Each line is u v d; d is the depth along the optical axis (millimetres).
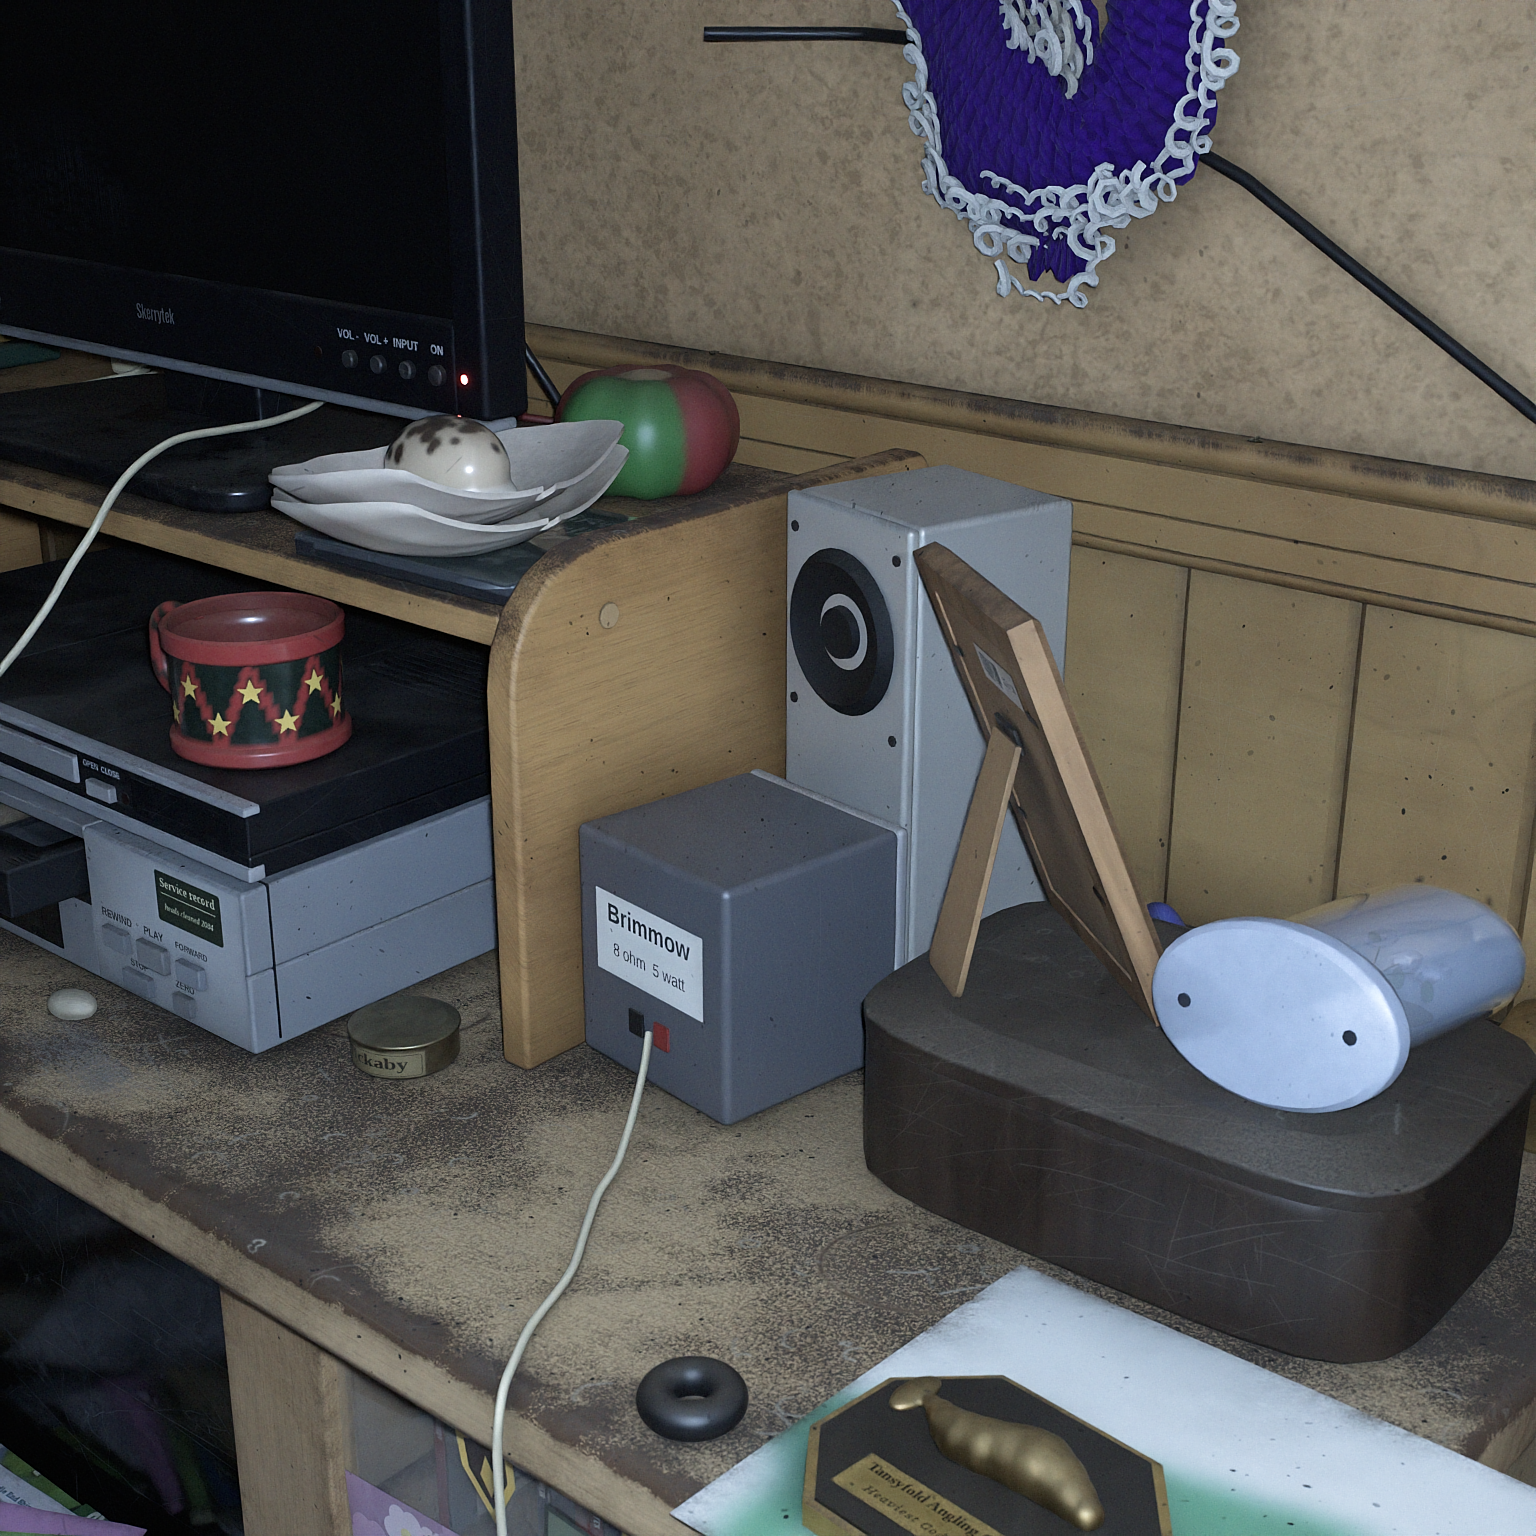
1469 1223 837
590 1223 896
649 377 1147
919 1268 871
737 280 1303
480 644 1209
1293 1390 791
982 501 1026
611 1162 945
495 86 1019
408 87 1041
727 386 1307
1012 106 1114
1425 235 1023
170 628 1044
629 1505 765
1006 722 889
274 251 1140
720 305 1317
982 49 1118
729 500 1039
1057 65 1078
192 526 1100
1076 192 1094
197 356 1202
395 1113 984
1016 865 1079
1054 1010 895
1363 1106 824
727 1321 838
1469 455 1038
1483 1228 853
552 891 1001
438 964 1101
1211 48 1035
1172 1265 835
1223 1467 752
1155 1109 830
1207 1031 834
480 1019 1069
